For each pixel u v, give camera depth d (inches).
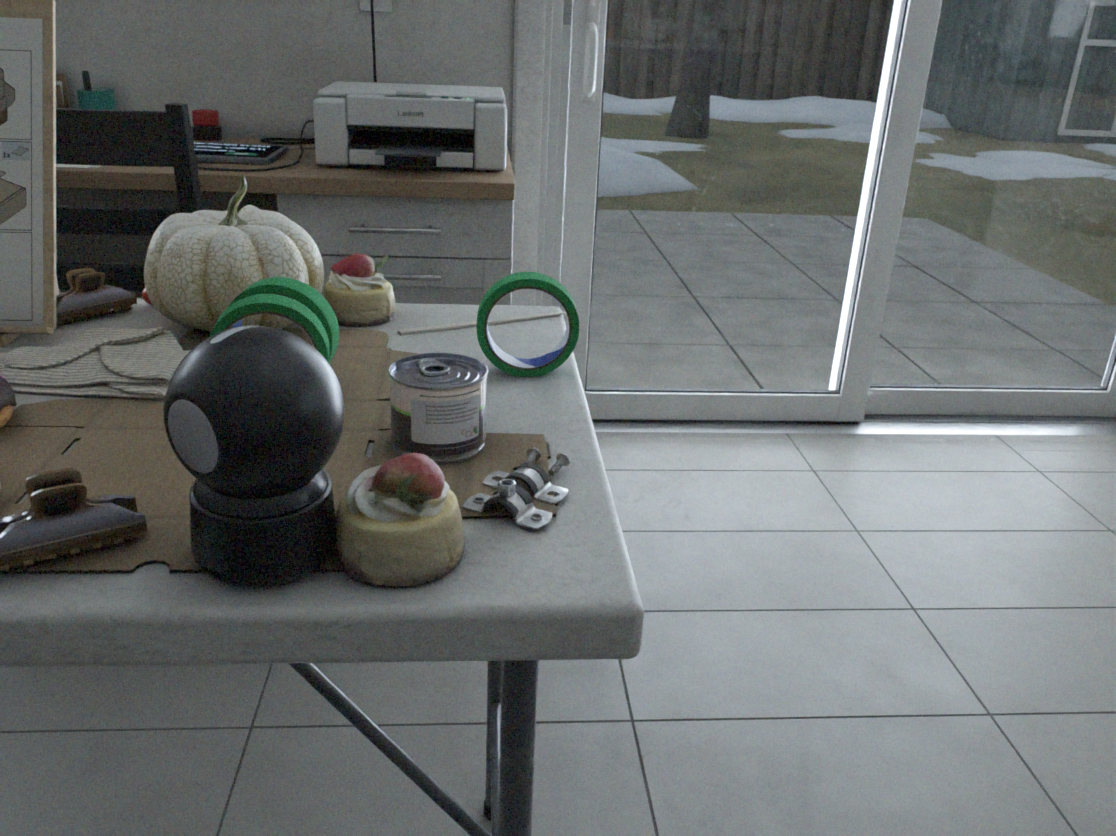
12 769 54.80
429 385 27.43
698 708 62.01
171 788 53.97
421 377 27.95
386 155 71.18
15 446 27.91
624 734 59.50
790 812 54.18
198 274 35.35
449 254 72.47
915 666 67.00
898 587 76.42
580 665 65.61
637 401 103.01
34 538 21.66
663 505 87.51
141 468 26.94
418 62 84.81
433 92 74.27
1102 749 59.98
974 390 107.71
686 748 58.57
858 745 59.43
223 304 35.55
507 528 24.90
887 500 90.21
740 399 103.78
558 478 27.68
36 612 20.82
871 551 81.48
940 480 94.66
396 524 21.73
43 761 55.46
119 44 82.51
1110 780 57.52
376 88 75.58
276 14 82.44
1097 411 109.89
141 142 59.25
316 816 52.55
